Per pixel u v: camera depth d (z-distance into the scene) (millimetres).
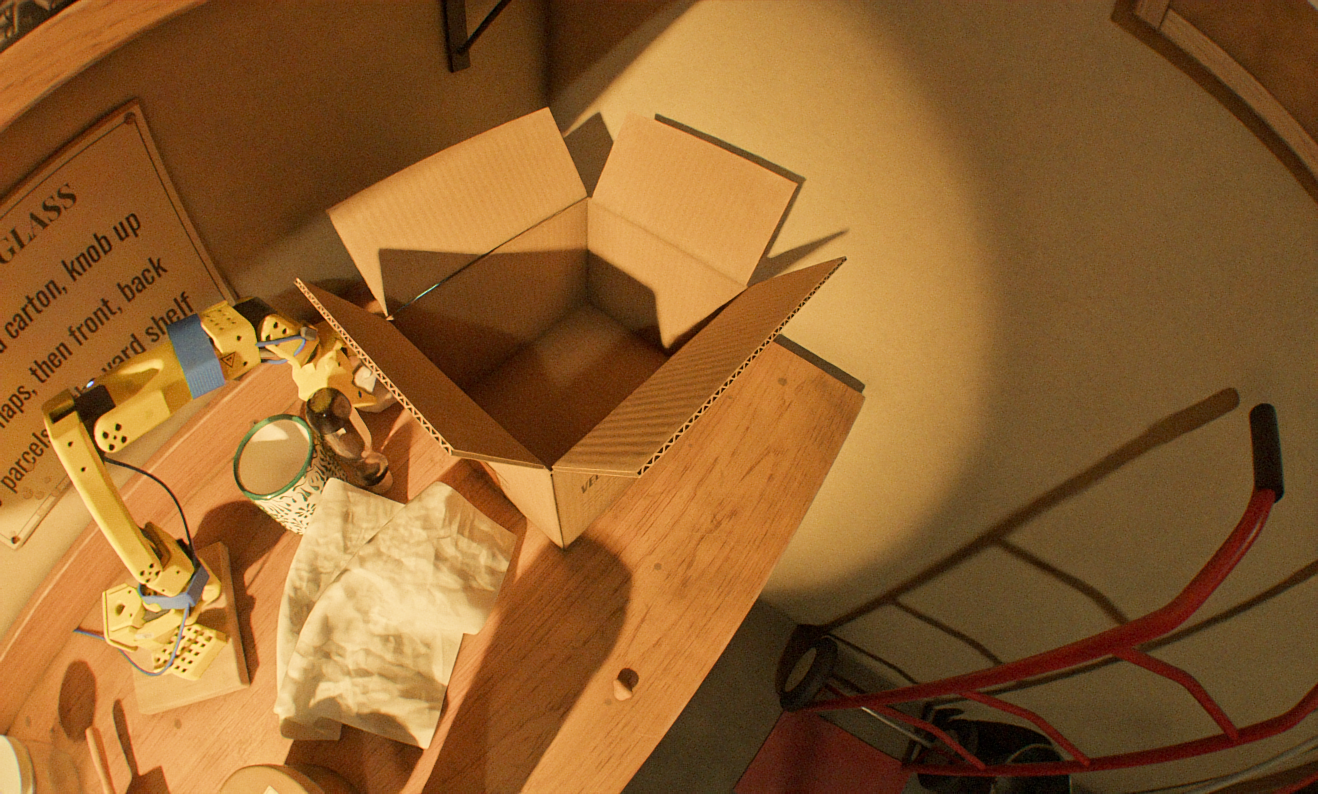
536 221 446
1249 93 131
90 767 209
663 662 376
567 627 387
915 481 640
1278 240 174
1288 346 199
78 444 174
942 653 872
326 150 387
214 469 420
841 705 841
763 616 1212
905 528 714
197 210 306
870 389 595
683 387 288
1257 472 204
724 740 1023
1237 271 220
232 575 369
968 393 502
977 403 501
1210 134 185
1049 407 438
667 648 383
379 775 296
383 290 362
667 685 365
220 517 400
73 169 187
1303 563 229
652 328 546
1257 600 302
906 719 761
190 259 318
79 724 230
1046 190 321
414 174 363
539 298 520
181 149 265
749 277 418
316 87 339
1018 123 303
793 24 366
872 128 392
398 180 356
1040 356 415
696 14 409
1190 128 197
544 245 475
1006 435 498
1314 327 168
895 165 402
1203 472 325
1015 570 607
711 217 422
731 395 539
